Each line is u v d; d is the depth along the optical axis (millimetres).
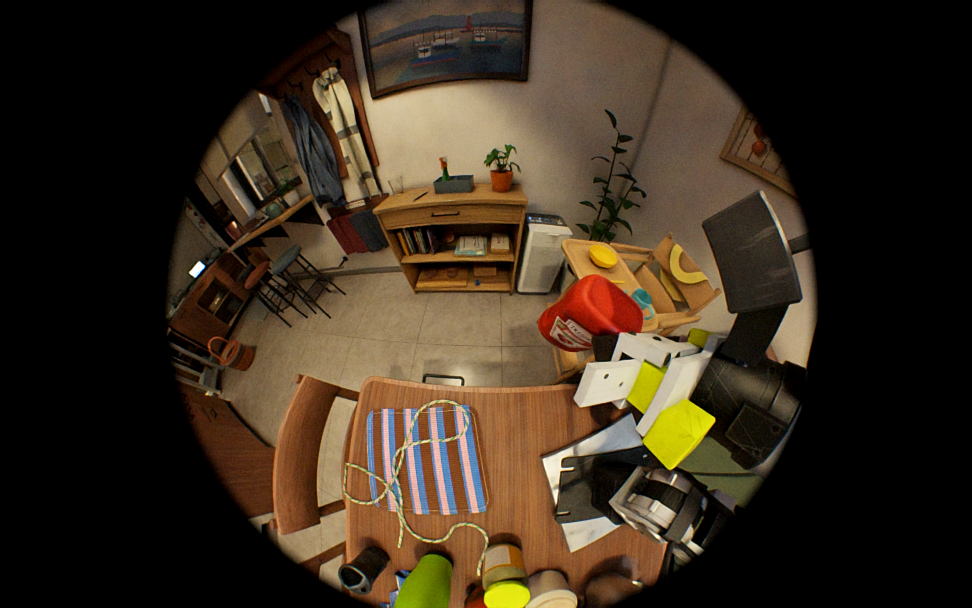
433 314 1257
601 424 258
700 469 187
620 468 165
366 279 1485
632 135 524
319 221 941
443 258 1070
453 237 1153
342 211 925
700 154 260
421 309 1282
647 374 58
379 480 186
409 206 729
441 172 828
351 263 1400
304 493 123
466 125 609
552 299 1352
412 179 845
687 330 482
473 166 808
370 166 663
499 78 395
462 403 293
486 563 88
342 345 1067
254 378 731
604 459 199
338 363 979
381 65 265
